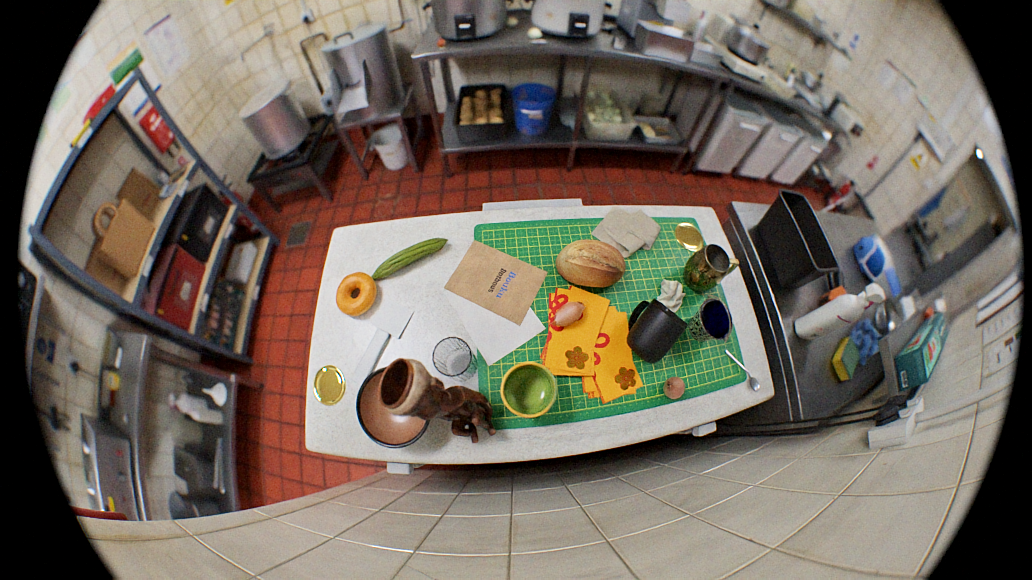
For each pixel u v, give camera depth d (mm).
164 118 529
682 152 1749
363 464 1124
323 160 1772
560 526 417
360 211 1769
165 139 715
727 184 1981
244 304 1327
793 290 613
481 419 441
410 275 624
